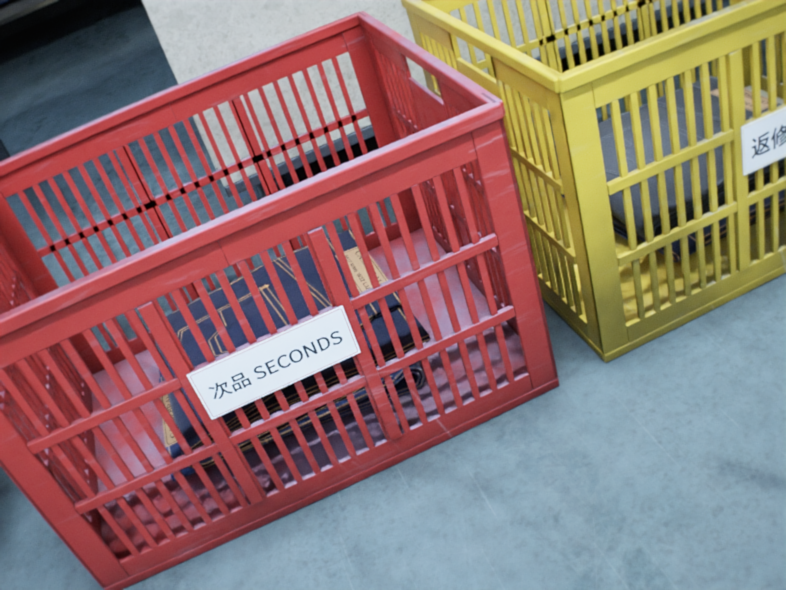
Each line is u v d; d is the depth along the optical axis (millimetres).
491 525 819
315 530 877
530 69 782
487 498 847
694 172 852
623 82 768
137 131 1055
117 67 2594
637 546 751
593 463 843
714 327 945
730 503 756
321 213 734
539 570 762
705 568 711
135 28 2962
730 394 860
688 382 891
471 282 1125
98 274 692
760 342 905
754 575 691
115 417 769
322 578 824
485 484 862
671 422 854
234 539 898
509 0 1306
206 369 771
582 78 747
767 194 901
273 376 800
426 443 918
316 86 1275
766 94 1303
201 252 715
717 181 1008
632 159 1107
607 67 750
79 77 2643
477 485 864
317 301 1037
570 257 908
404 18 1266
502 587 759
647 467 818
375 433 948
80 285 689
